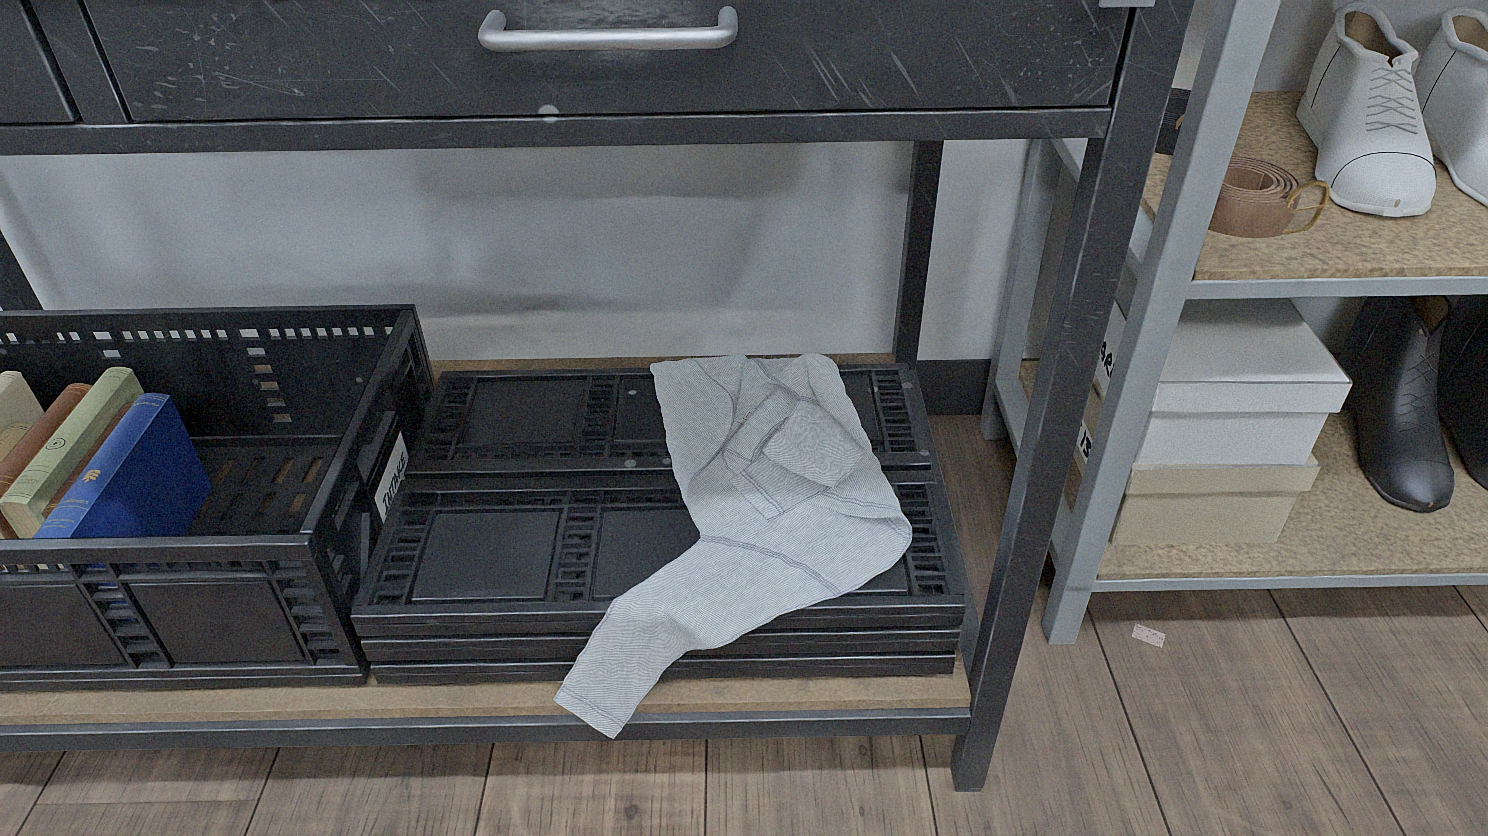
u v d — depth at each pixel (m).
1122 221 0.592
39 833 0.977
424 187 1.232
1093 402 1.128
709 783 1.011
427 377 1.120
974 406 1.459
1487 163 0.908
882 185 1.239
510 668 0.907
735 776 1.017
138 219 1.255
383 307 1.074
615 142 0.556
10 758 1.042
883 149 1.209
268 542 0.802
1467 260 0.837
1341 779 1.007
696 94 0.538
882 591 0.878
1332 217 0.898
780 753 1.037
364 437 0.927
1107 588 1.079
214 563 1.040
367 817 0.986
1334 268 0.829
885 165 1.222
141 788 1.014
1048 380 0.671
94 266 1.297
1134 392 0.907
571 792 1.005
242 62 0.523
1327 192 0.859
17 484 0.940
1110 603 1.188
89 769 1.031
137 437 0.990
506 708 0.913
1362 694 1.085
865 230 1.279
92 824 0.984
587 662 0.887
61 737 0.915
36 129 0.547
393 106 0.540
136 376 1.123
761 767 1.024
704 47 0.485
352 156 1.205
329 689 0.927
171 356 1.106
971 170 1.228
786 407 1.062
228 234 1.270
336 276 1.311
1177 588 1.081
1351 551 1.088
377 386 0.965
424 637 0.884
